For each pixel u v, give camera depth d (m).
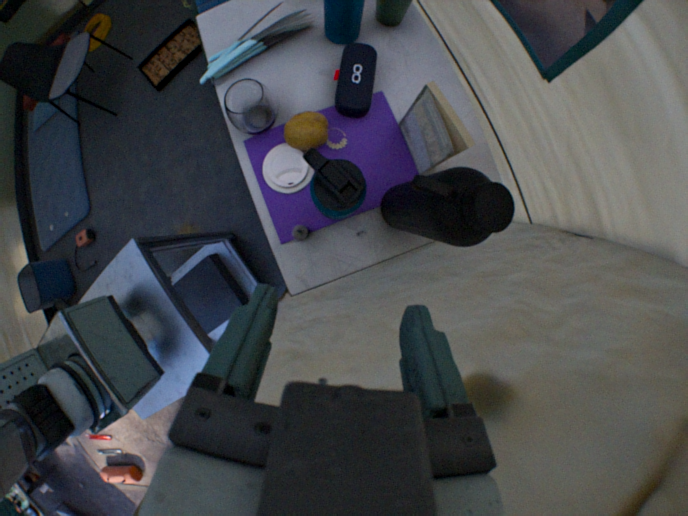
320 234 0.502
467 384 0.232
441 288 0.537
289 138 0.422
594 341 0.189
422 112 0.366
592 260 0.324
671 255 0.187
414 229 0.337
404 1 0.356
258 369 0.121
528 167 0.569
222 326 1.263
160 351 0.619
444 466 0.058
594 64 0.200
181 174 1.312
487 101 0.597
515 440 0.151
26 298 1.056
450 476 0.057
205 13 0.430
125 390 0.422
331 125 0.475
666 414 0.072
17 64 0.527
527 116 0.458
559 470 0.106
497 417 0.177
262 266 1.385
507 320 0.304
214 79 0.457
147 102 1.245
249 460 0.055
